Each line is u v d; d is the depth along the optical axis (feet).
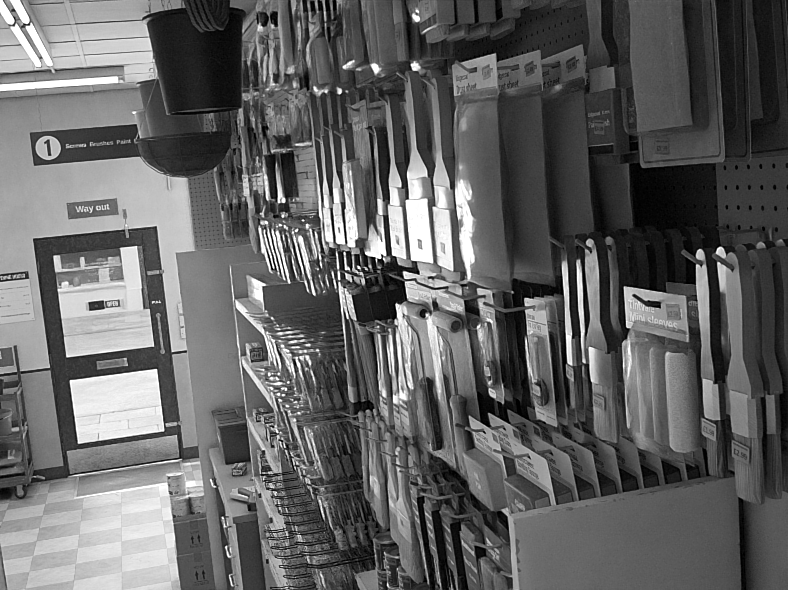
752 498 2.905
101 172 27.891
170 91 8.086
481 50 6.656
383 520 7.329
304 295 11.405
